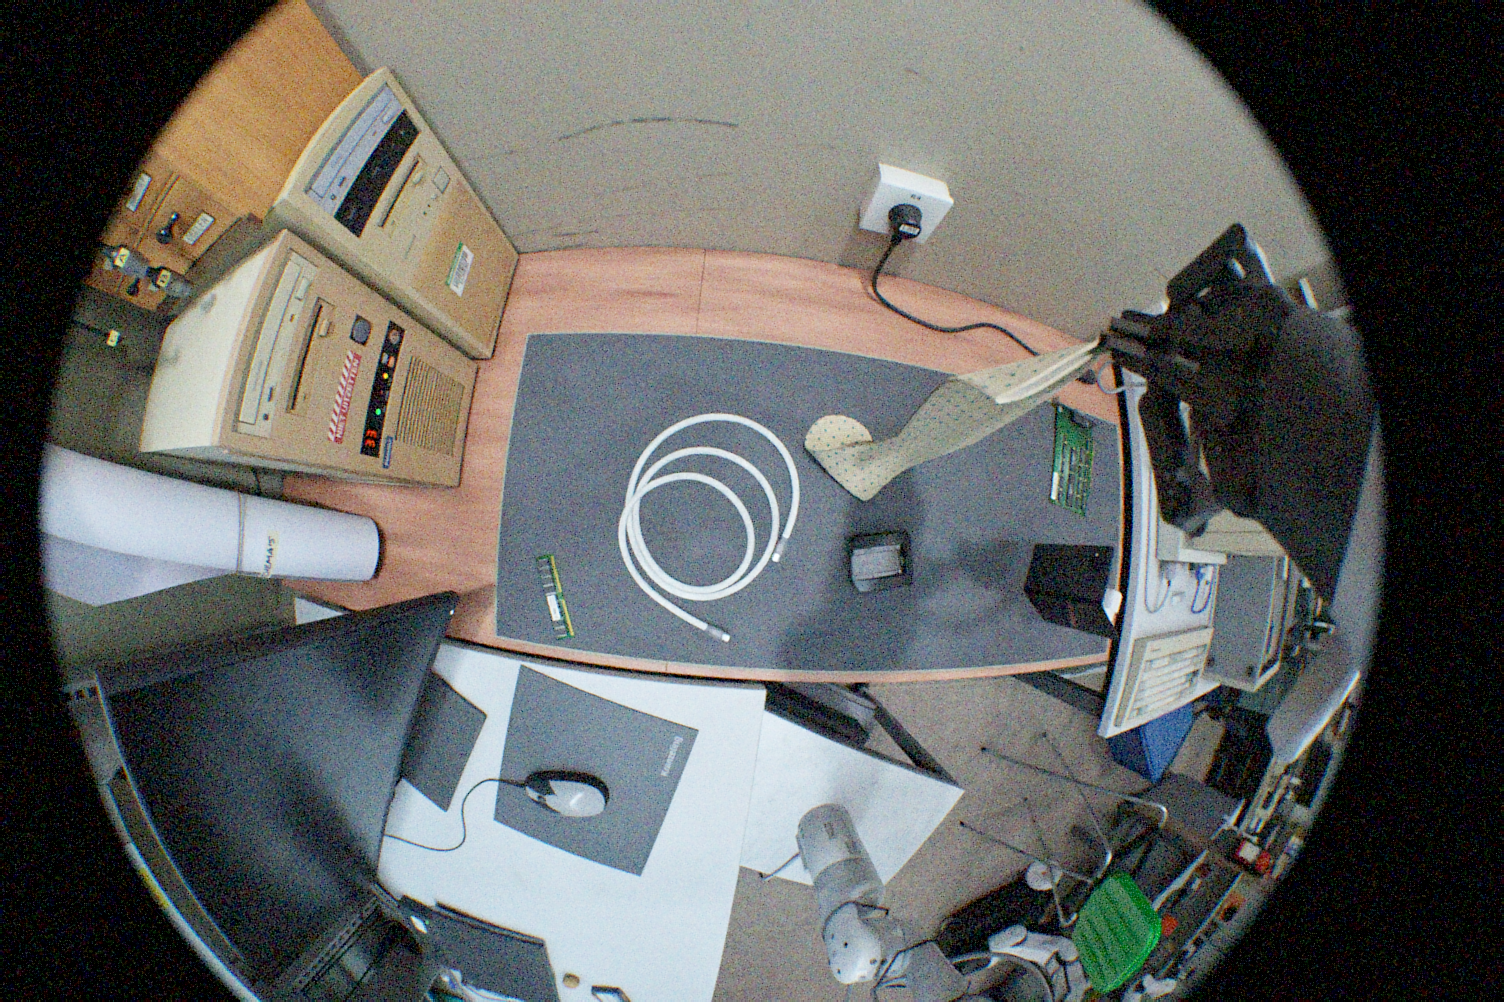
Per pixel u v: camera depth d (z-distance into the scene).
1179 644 0.429
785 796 0.572
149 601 0.178
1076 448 0.499
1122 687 0.461
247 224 0.102
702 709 0.479
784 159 0.330
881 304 0.510
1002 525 0.502
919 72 0.177
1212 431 0.066
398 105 0.169
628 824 0.471
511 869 0.470
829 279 0.511
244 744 0.111
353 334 0.263
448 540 0.501
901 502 0.502
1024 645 0.497
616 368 0.506
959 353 0.508
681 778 0.476
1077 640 0.497
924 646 0.498
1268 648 0.299
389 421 0.341
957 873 1.171
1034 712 1.191
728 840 0.474
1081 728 1.187
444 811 0.462
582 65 0.202
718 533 0.501
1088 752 1.183
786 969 1.157
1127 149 0.134
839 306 0.509
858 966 0.248
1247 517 0.054
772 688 0.907
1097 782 1.178
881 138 0.272
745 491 0.502
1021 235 0.343
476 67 0.174
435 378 0.409
